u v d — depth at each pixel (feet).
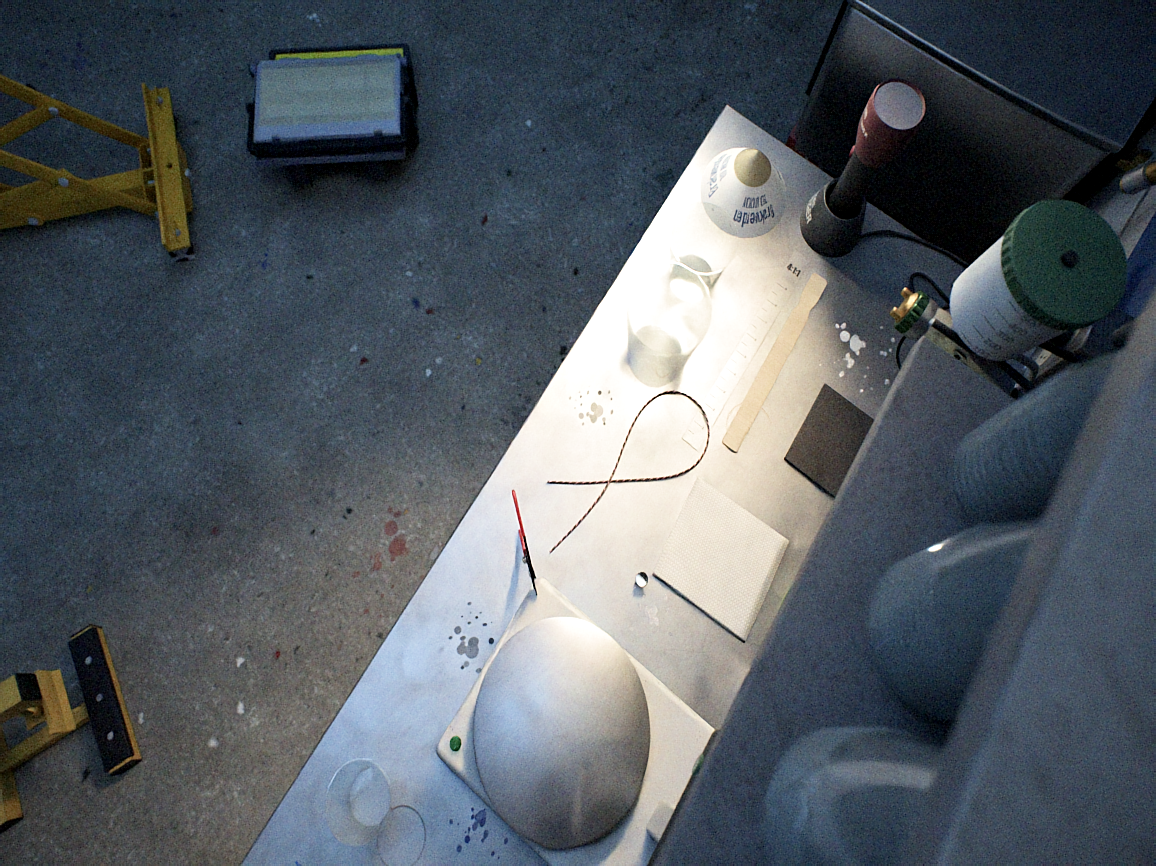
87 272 7.172
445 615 3.353
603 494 3.521
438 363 6.977
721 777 1.771
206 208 7.390
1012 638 0.790
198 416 6.792
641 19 8.128
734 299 3.818
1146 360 0.866
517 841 3.105
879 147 3.258
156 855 5.809
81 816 5.884
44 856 5.817
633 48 8.020
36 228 7.286
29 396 6.818
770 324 3.777
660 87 7.886
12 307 7.054
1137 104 3.768
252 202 7.419
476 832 3.112
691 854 1.724
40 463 6.648
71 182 6.542
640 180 7.568
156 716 6.081
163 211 6.935
